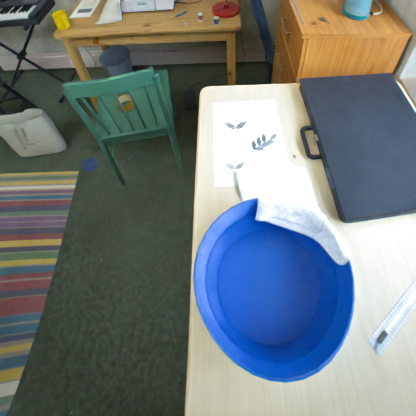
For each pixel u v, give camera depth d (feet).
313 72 3.597
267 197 1.915
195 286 1.526
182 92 7.297
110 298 3.994
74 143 6.164
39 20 5.691
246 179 2.454
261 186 2.408
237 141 2.773
